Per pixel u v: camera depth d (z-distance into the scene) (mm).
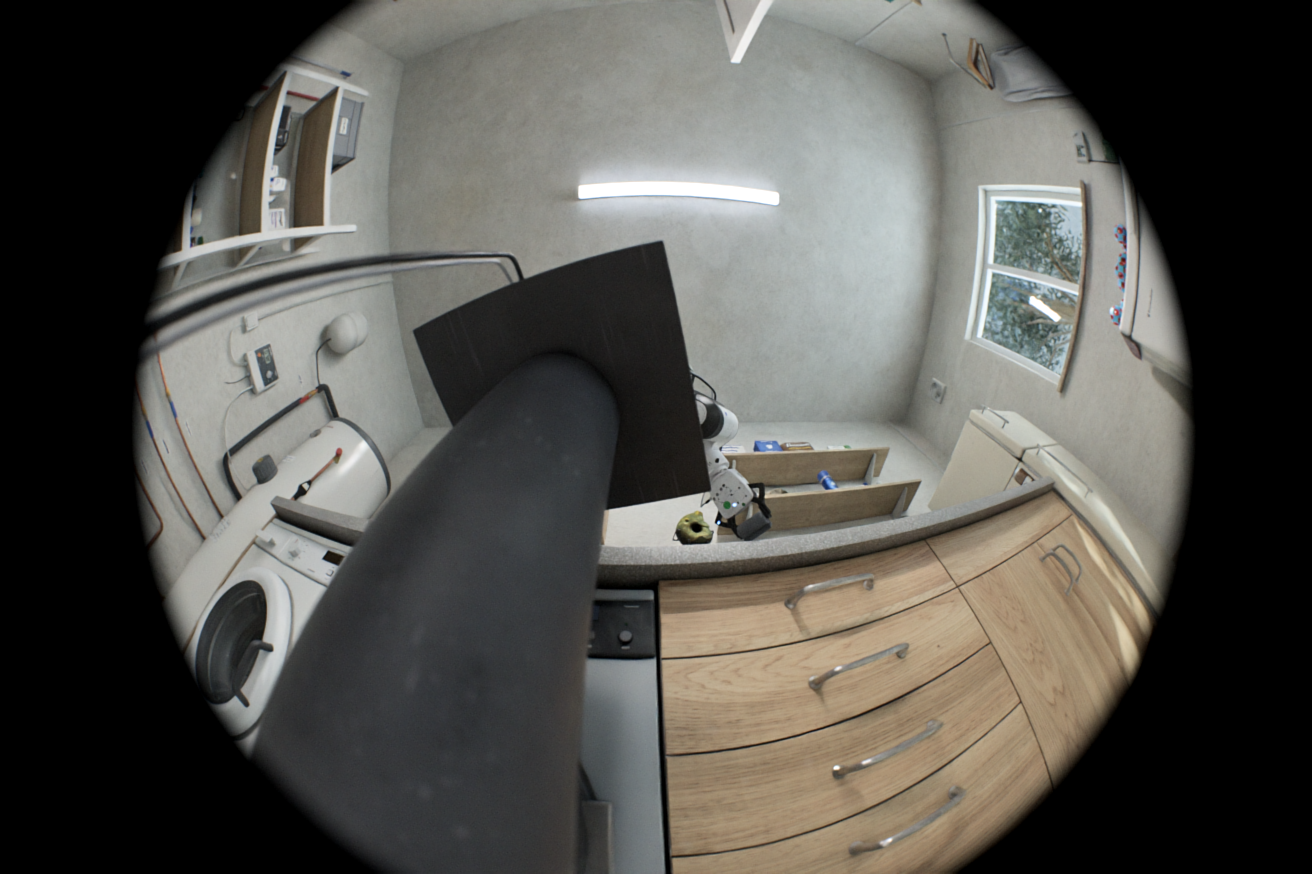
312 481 688
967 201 1131
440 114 1015
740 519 1276
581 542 177
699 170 1440
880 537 490
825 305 1860
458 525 120
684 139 1333
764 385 2137
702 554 491
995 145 641
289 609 246
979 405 1469
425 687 59
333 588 72
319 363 1044
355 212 1018
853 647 346
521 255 1640
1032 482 550
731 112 1227
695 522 646
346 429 977
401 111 897
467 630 86
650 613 429
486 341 335
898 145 1205
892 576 448
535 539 143
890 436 2097
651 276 313
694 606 443
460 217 1455
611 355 354
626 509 1483
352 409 1353
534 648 102
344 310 1181
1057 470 554
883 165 1315
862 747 205
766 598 449
